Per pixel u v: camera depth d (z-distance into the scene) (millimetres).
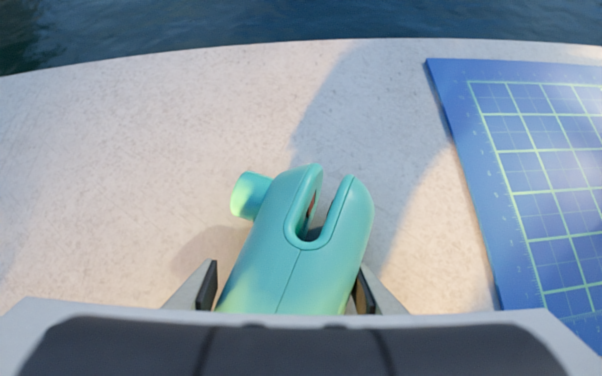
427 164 198
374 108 216
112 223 180
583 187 189
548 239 174
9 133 208
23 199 186
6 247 172
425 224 181
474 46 246
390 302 120
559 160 197
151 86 224
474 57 240
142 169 195
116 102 218
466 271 170
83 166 196
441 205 186
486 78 227
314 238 178
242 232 179
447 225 181
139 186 190
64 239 175
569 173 193
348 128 209
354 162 198
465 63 233
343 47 241
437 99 220
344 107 216
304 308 123
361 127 209
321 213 184
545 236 175
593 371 59
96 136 206
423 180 193
